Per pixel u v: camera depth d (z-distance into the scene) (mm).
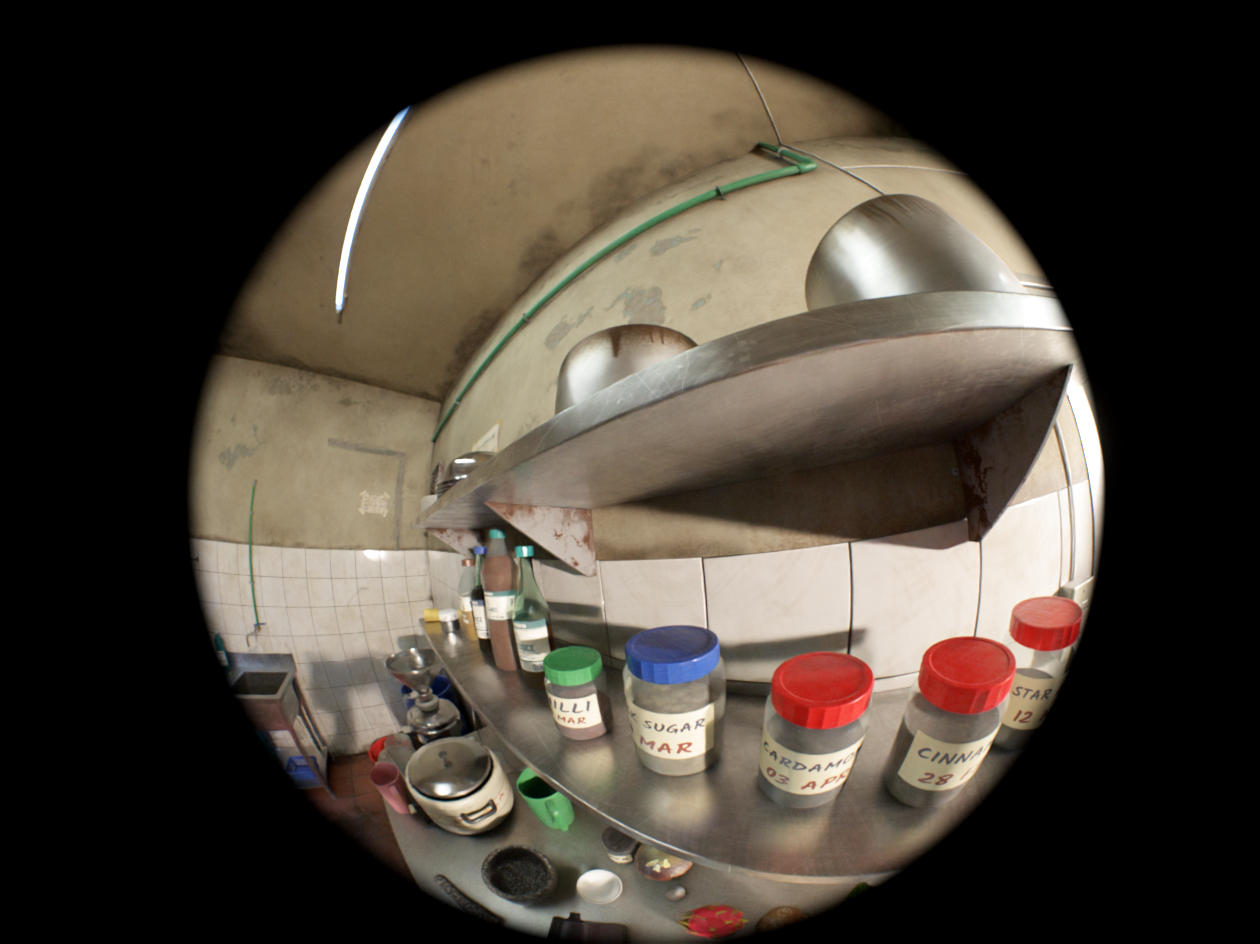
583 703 216
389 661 627
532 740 194
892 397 90
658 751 154
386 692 827
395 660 672
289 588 461
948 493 161
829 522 252
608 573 430
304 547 627
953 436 139
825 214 214
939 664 73
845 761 75
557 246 710
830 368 75
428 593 1391
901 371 67
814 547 260
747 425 134
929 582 166
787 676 145
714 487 339
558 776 143
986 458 99
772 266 292
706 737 156
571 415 134
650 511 393
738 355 84
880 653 187
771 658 267
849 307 58
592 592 449
